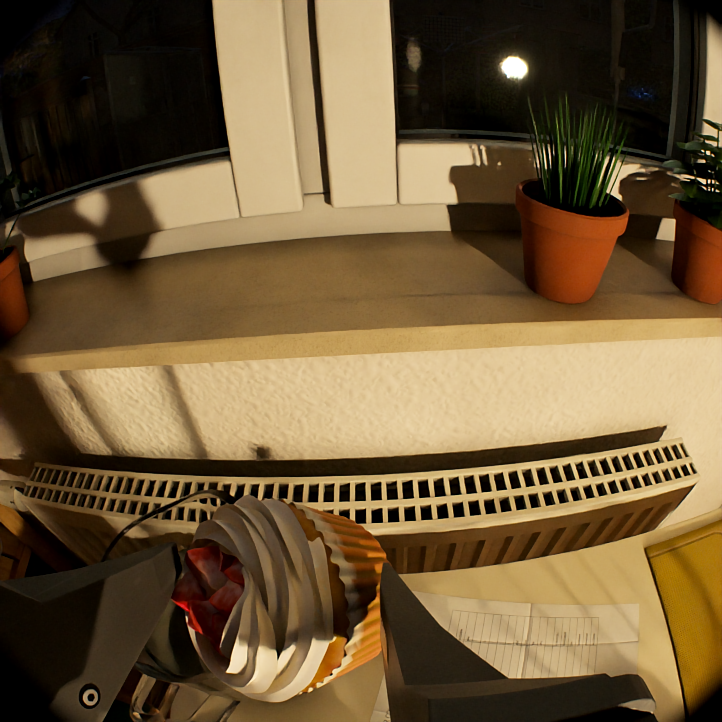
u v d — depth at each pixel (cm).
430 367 41.3
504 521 41.9
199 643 10.4
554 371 42.1
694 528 36.1
